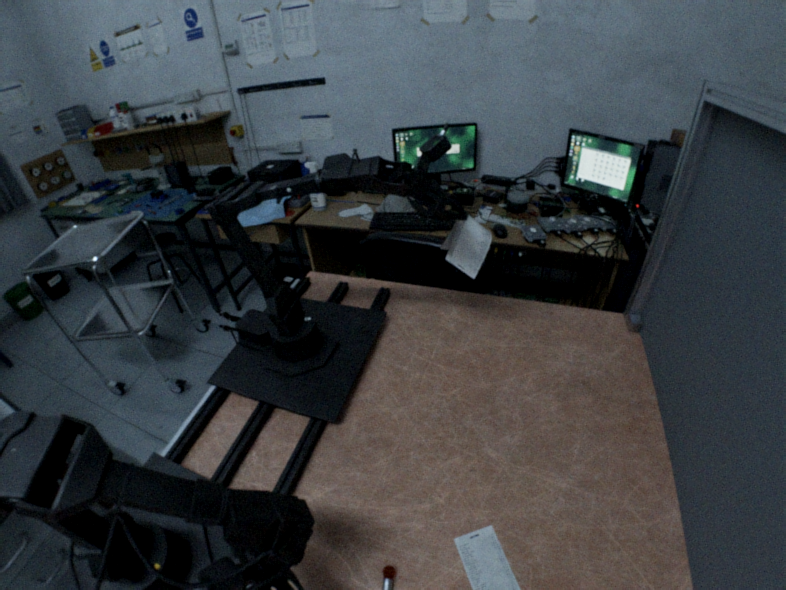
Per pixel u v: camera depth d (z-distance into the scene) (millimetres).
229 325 2242
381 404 832
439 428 771
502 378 867
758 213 469
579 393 808
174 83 2049
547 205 1542
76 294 2666
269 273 817
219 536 555
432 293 1150
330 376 861
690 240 702
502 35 1444
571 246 1380
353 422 795
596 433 718
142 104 2201
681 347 691
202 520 331
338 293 1130
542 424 754
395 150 1683
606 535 546
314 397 812
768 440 384
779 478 347
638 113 1455
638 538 530
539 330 988
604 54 1353
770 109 396
